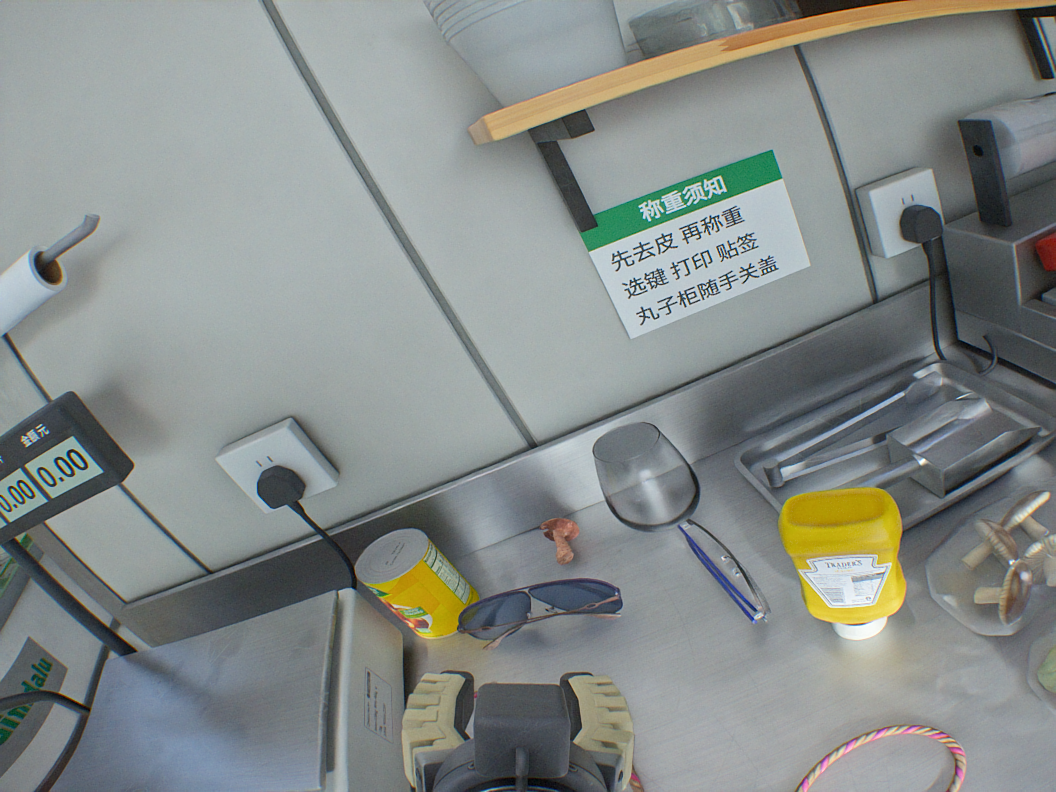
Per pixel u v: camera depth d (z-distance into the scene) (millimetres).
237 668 429
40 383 497
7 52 349
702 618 468
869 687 353
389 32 442
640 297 576
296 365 549
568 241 552
